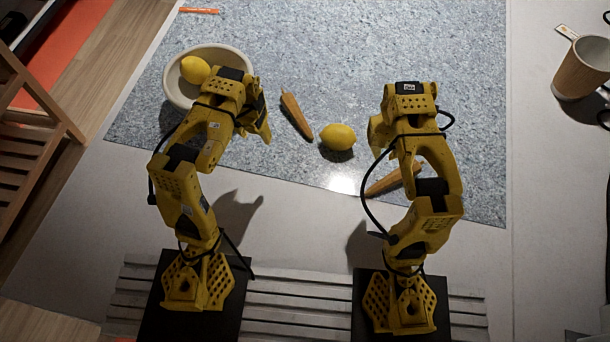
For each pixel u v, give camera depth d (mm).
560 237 702
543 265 677
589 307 644
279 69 889
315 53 913
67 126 1733
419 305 530
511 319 634
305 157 777
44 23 2130
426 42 933
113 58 2125
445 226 429
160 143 515
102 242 692
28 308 1497
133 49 2158
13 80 1423
